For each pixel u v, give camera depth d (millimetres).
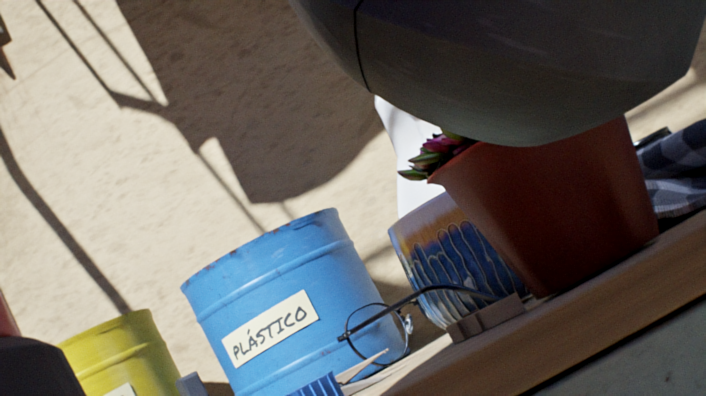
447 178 507
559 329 433
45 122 984
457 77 226
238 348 788
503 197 488
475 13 215
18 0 996
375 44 230
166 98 969
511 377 434
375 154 941
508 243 499
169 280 959
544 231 485
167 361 833
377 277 935
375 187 940
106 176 973
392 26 222
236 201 955
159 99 970
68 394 123
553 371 432
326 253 797
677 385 428
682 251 428
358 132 944
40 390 116
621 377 431
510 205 488
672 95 912
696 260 427
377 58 233
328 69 951
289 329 774
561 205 480
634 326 429
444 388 437
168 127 968
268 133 955
